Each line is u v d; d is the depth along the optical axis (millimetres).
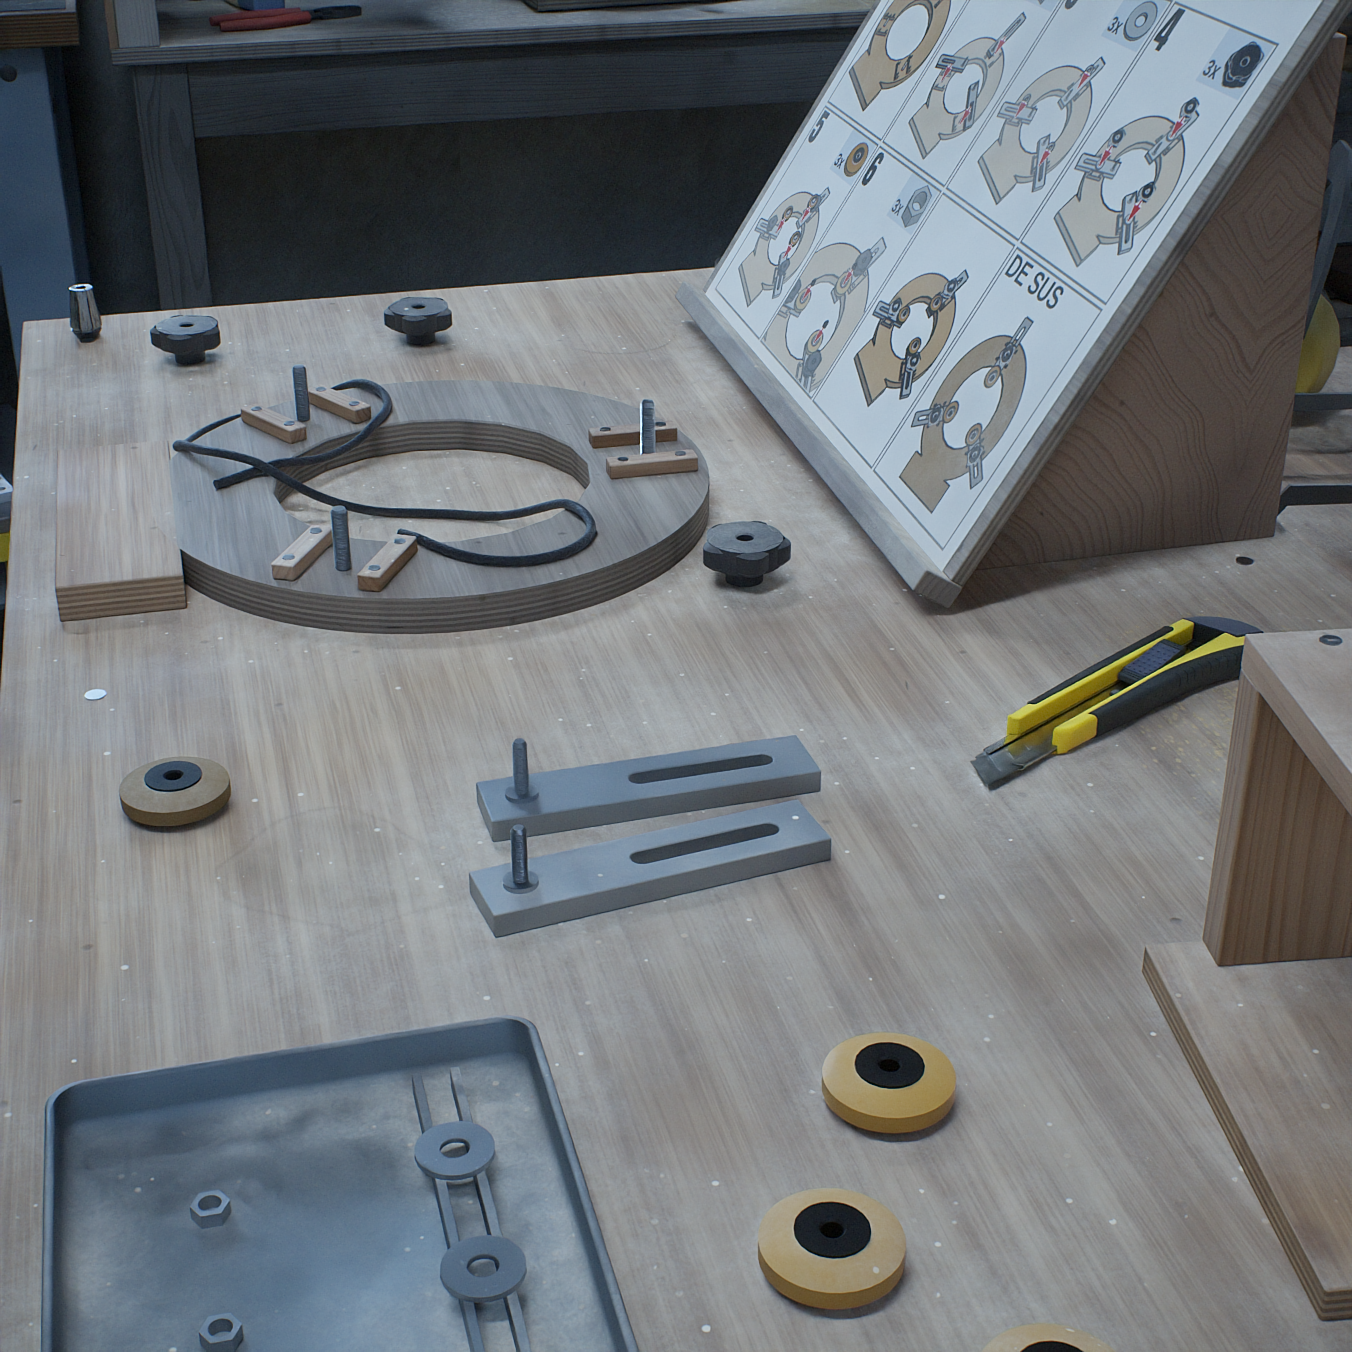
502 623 954
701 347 1289
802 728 872
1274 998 690
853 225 1179
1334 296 3158
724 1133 649
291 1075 654
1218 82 923
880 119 1202
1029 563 1012
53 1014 702
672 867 762
